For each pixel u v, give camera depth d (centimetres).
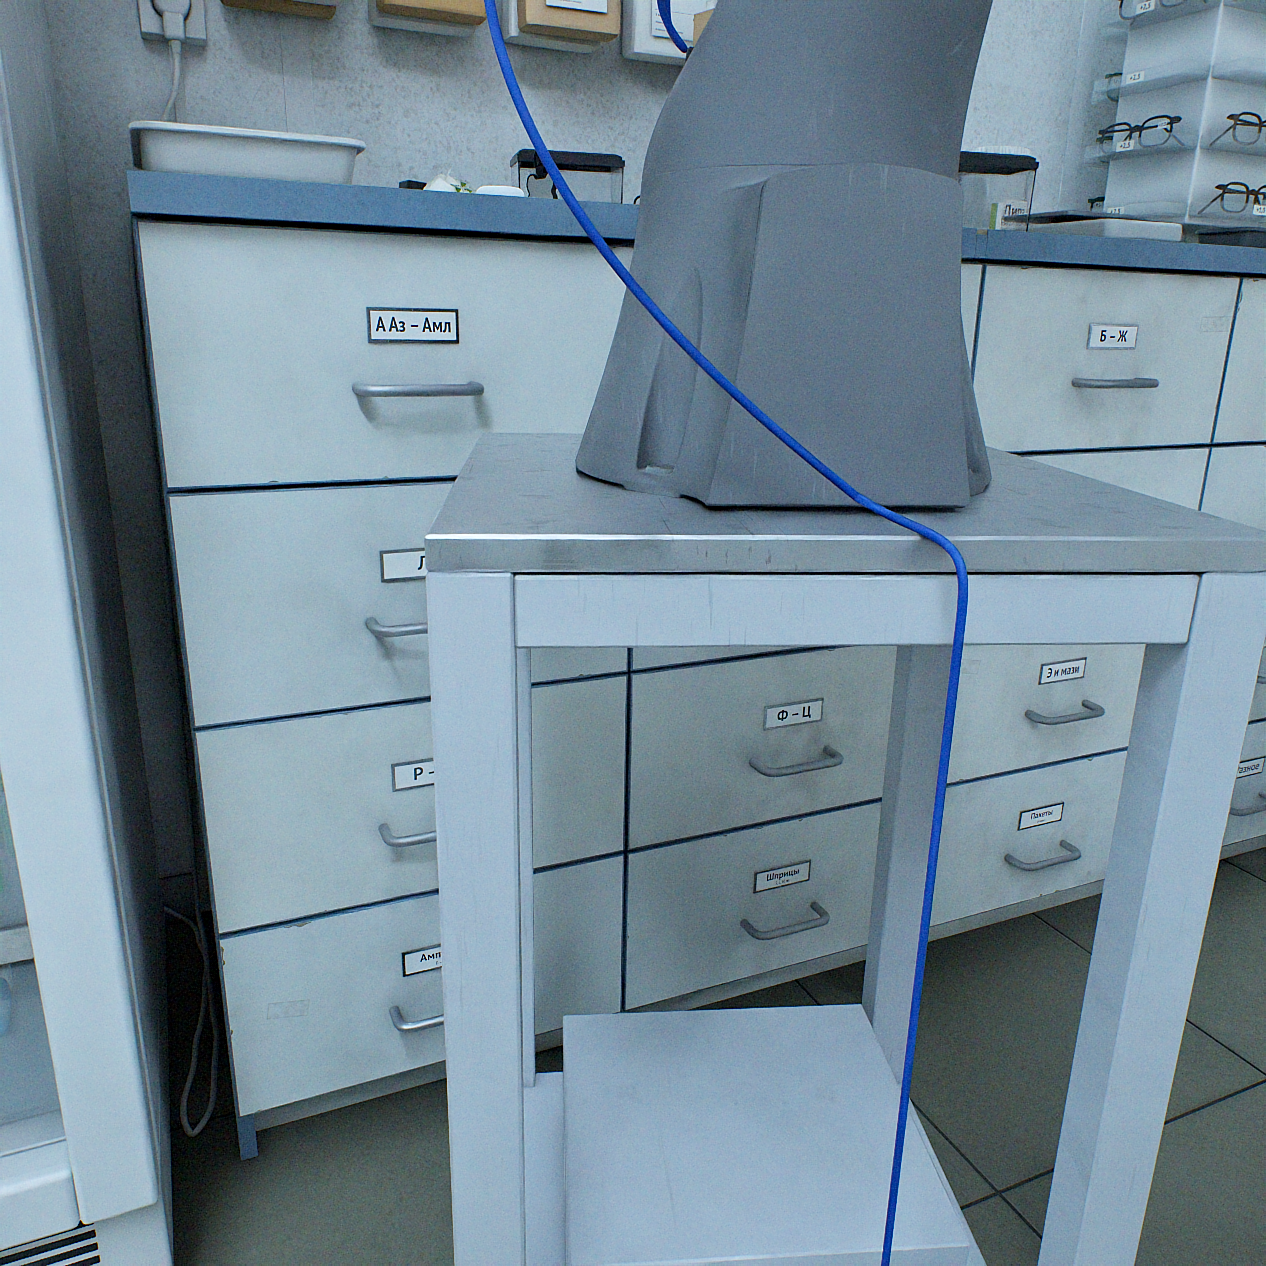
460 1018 49.0
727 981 119.9
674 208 52.3
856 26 46.6
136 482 125.2
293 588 86.9
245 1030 96.3
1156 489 126.9
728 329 49.0
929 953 137.7
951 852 129.6
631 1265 63.4
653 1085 78.1
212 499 82.3
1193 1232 96.2
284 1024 97.8
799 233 44.8
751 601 44.3
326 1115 107.8
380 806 95.7
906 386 47.2
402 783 95.7
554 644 44.1
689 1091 77.6
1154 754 49.4
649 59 133.0
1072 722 132.3
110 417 122.1
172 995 126.0
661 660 104.0
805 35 47.0
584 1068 79.7
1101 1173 55.3
